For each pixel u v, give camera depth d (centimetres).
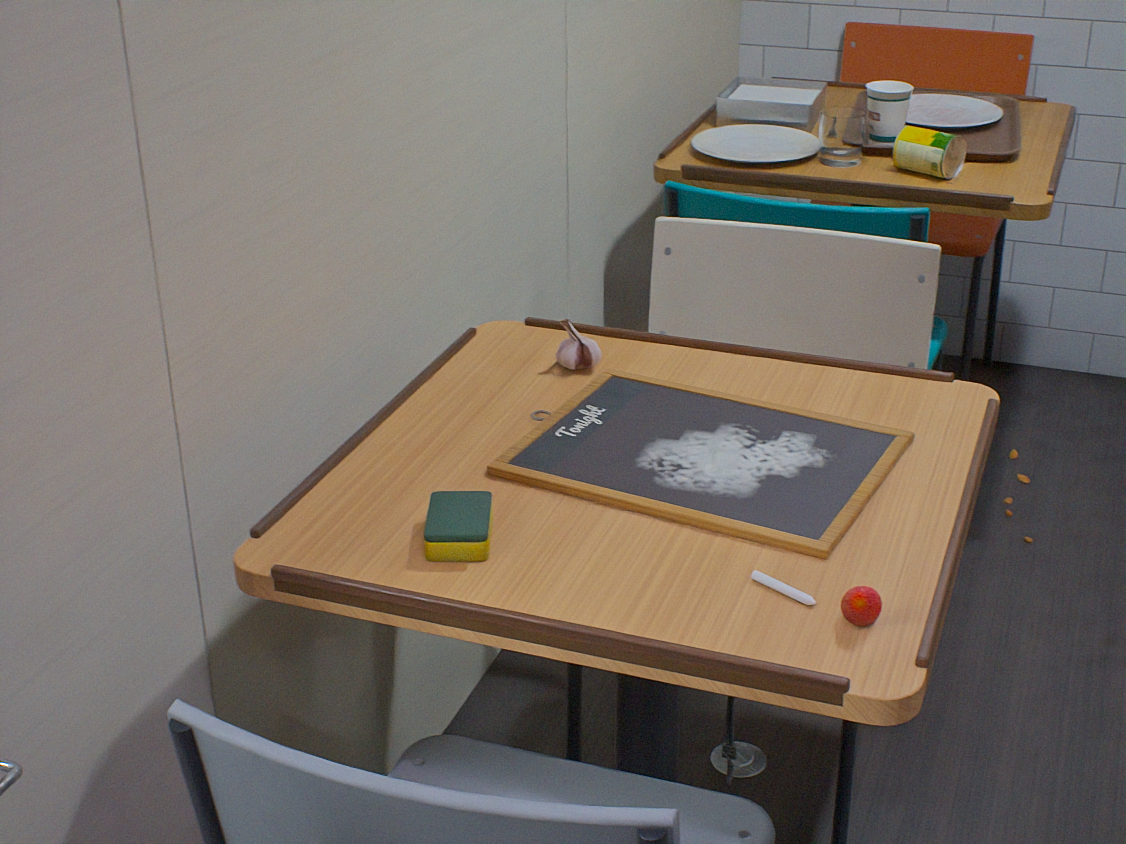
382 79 195.0
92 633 153.2
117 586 156.1
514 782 166.8
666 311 233.2
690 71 330.4
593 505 165.1
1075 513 310.6
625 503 163.8
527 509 164.5
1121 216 353.6
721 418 181.7
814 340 229.1
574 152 267.7
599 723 250.5
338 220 189.4
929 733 247.2
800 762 241.0
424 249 214.6
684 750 244.0
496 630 145.6
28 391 138.5
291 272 180.3
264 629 186.9
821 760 241.4
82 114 139.9
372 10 189.7
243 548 157.8
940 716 251.2
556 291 269.5
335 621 205.2
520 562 154.7
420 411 186.4
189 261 159.8
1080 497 316.5
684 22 320.5
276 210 175.0
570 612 146.5
